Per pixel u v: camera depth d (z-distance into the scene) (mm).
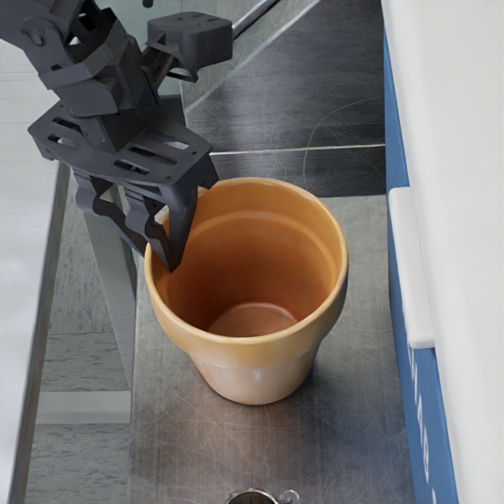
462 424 590
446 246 645
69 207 2146
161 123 860
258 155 1264
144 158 838
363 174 1288
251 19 1182
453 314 622
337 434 957
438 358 641
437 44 726
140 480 945
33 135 896
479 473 571
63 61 788
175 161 851
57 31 774
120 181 856
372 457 943
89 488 1835
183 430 967
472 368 601
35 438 1889
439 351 634
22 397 985
